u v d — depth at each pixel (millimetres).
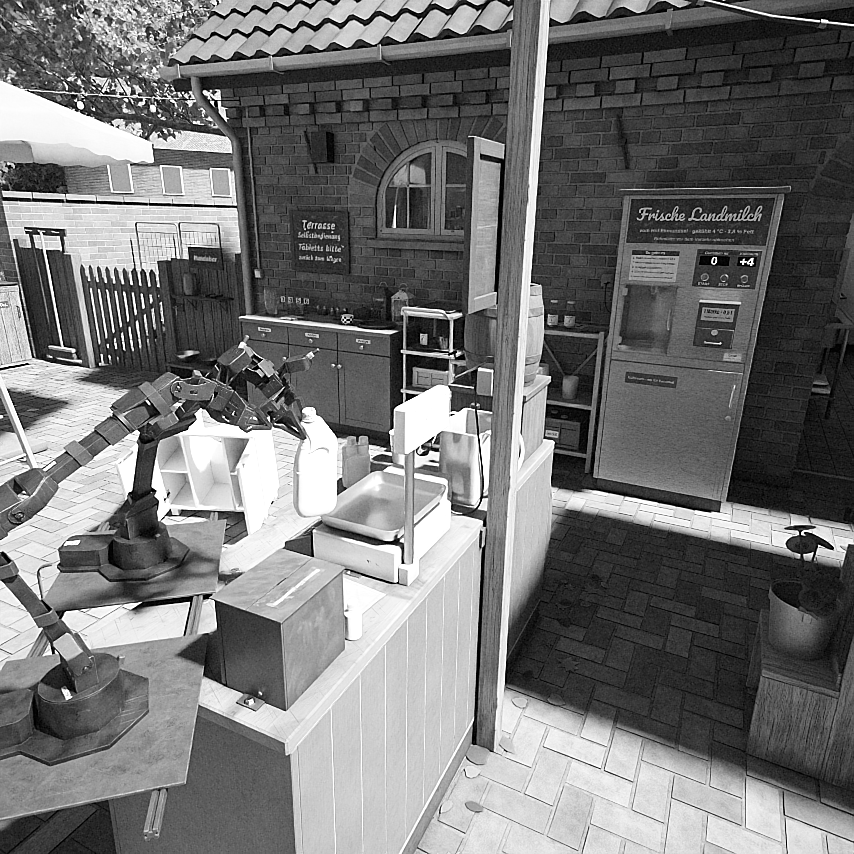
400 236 5112
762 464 4356
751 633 2829
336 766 1315
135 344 6879
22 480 1000
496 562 1957
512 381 1764
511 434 1811
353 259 5335
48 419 5490
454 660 1895
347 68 4493
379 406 4945
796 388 4139
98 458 4661
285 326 5136
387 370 4814
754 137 3870
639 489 4135
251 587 1228
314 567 1298
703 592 3123
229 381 1306
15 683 1228
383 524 1673
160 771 1039
